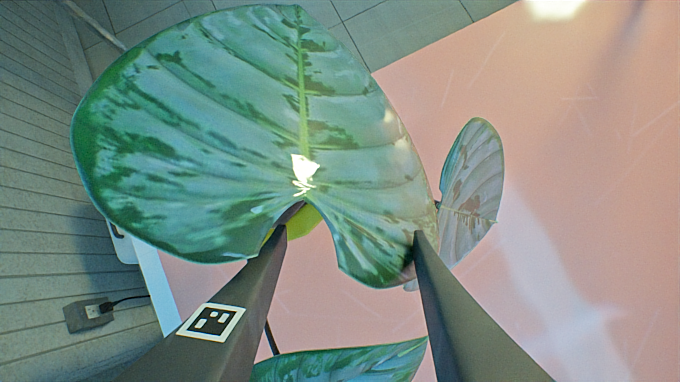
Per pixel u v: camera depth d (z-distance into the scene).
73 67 1.504
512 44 0.507
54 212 1.063
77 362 0.896
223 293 0.111
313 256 0.482
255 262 0.127
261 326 0.117
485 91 0.499
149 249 0.512
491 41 0.511
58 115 1.279
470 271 0.457
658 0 0.496
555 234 0.455
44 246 0.976
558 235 0.454
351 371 0.165
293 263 0.483
